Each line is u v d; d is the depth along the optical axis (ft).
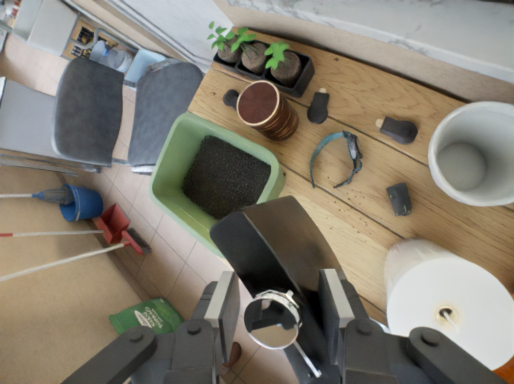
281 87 1.498
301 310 0.319
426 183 1.207
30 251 4.711
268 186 1.274
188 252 5.142
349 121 1.425
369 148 1.361
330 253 0.592
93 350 3.707
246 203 1.616
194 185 1.832
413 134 1.224
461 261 0.606
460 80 1.065
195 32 3.481
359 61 1.491
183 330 0.253
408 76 1.315
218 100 1.889
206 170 1.817
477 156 1.079
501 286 0.557
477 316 0.574
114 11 3.796
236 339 4.449
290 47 1.644
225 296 0.318
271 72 1.470
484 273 0.577
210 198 1.762
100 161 3.662
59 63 9.686
